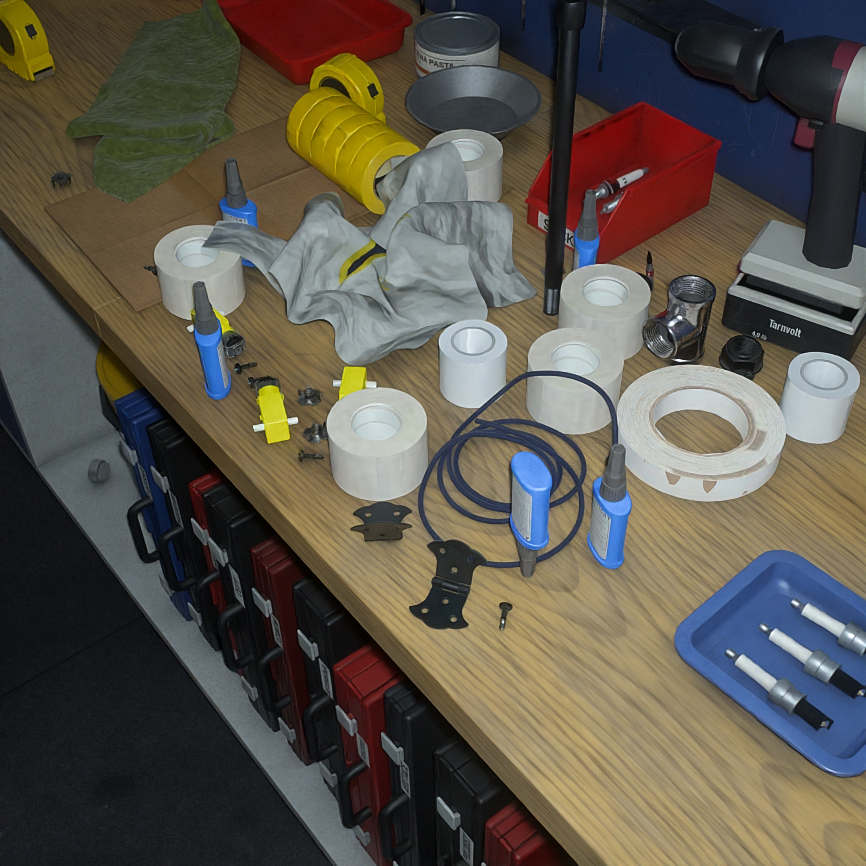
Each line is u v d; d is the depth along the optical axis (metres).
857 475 0.948
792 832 0.738
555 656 0.832
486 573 0.885
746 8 1.124
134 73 1.401
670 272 1.137
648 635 0.843
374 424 0.958
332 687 1.375
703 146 1.178
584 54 1.334
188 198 1.234
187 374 1.047
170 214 1.214
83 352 1.988
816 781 0.762
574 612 0.859
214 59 1.427
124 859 1.709
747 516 0.920
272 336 1.081
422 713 1.195
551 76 1.397
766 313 1.035
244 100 1.380
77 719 1.873
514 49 1.429
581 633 0.846
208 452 1.020
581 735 0.788
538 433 0.988
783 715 0.791
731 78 0.938
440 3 1.506
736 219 1.196
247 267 1.155
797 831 0.738
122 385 1.811
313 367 1.051
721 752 0.777
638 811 0.749
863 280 0.987
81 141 1.323
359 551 0.902
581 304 1.027
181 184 1.252
